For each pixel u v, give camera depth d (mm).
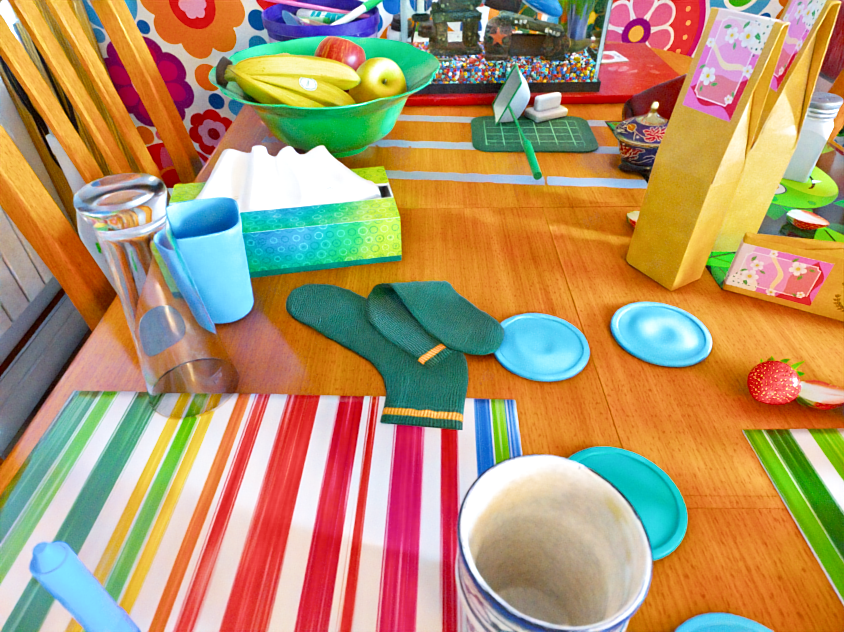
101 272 681
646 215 544
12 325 1375
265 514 370
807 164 699
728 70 442
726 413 433
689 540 355
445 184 724
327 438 416
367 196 600
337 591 332
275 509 373
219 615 323
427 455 404
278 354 486
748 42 426
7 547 356
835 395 429
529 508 286
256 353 487
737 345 490
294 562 346
